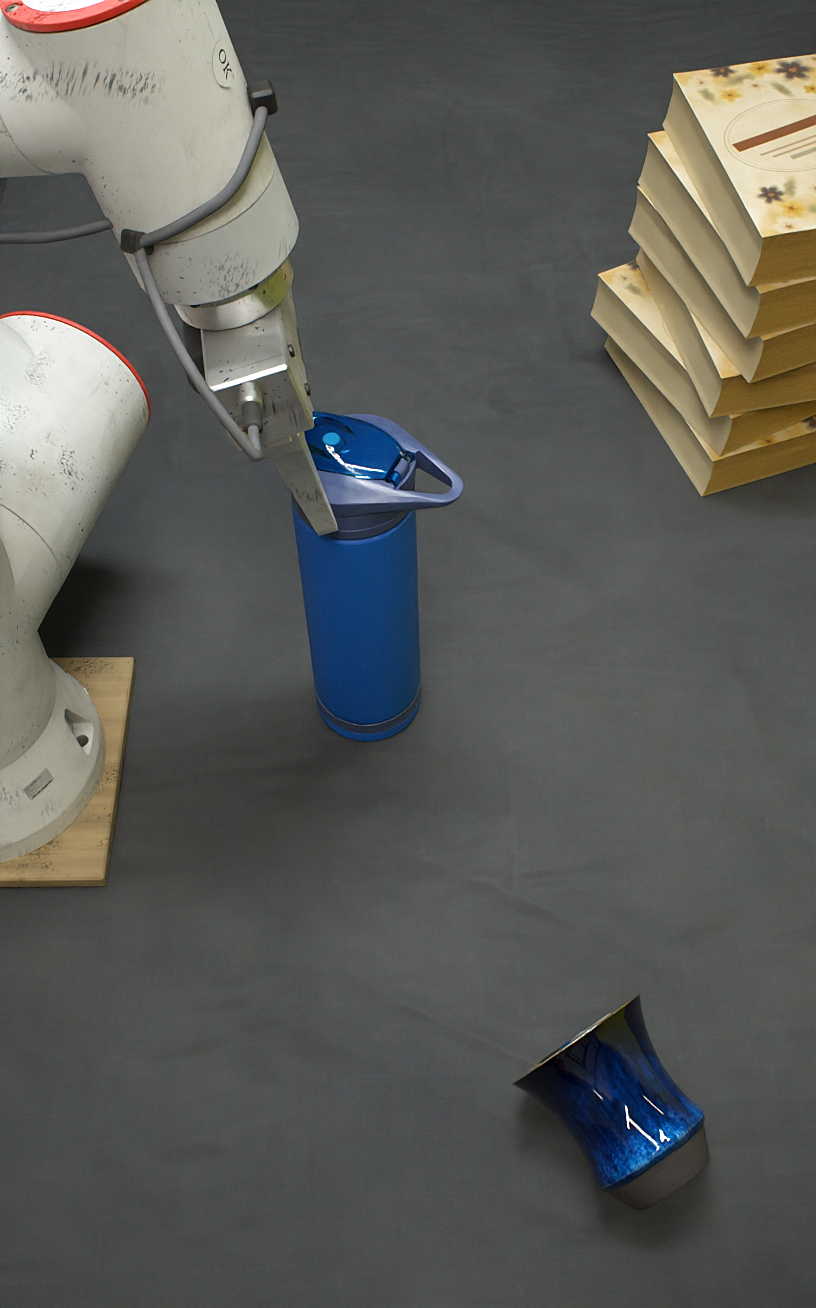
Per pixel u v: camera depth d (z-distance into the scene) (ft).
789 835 2.961
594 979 2.781
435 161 4.288
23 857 2.900
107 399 2.822
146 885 2.906
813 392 3.296
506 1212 2.530
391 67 4.574
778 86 3.142
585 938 2.831
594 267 4.002
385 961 2.806
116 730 3.075
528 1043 2.708
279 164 4.285
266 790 3.032
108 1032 2.727
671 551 3.404
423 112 4.432
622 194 4.190
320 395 3.717
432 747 3.091
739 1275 2.467
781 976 2.782
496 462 3.575
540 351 3.807
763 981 2.776
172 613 3.308
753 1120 2.621
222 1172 2.574
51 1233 2.515
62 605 3.324
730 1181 2.558
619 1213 2.528
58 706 2.852
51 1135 2.614
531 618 3.292
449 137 4.357
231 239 2.002
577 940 2.829
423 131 4.375
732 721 3.124
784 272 2.946
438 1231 2.512
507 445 3.609
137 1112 2.638
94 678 3.155
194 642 3.259
